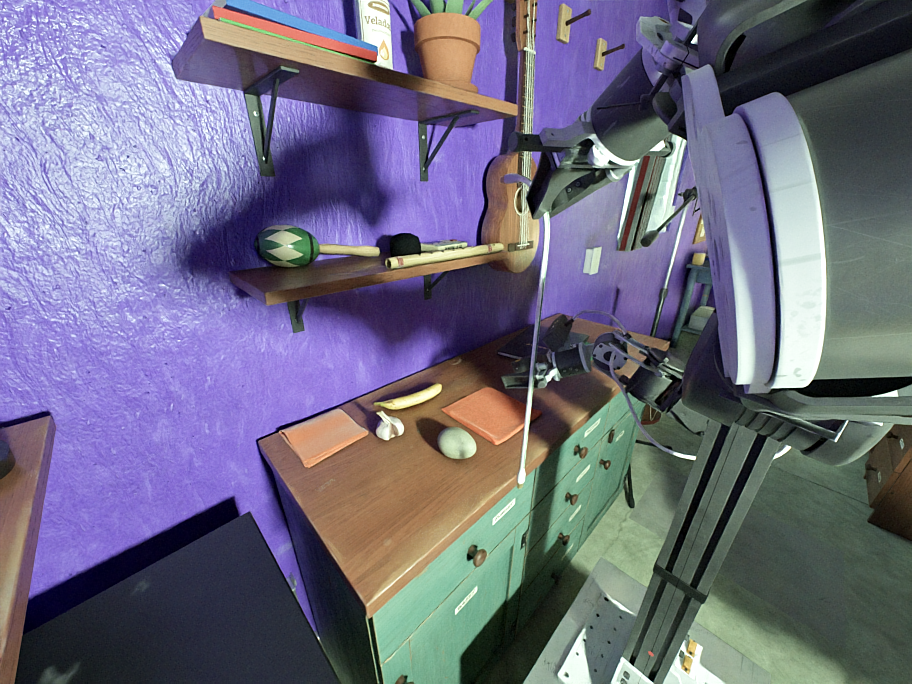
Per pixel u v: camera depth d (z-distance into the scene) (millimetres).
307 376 776
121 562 627
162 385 592
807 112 54
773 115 56
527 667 1003
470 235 1006
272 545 843
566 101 1135
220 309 619
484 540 663
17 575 270
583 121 250
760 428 224
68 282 481
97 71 445
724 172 57
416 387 917
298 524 712
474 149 922
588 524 1280
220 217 580
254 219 615
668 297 2792
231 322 638
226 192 576
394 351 933
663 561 475
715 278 91
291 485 608
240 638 445
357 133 696
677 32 182
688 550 445
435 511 559
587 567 1272
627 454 1380
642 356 1097
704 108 83
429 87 562
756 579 1234
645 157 1580
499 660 1018
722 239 64
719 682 604
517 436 733
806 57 74
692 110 95
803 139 51
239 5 393
